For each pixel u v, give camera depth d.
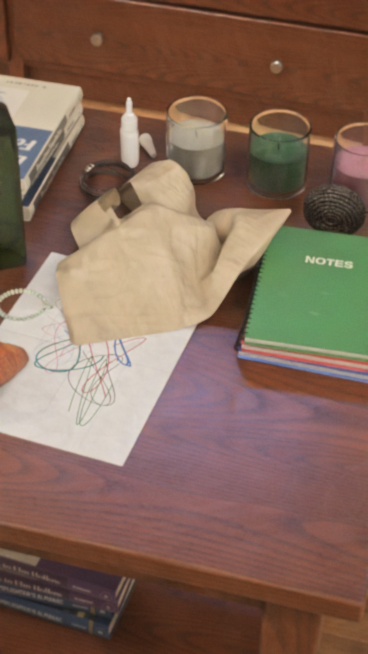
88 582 1.739
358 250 1.519
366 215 1.635
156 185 1.547
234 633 1.831
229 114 3.166
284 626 1.298
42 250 1.569
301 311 1.433
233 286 1.523
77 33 3.073
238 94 3.087
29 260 1.554
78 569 1.755
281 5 2.884
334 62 2.941
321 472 1.302
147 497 1.273
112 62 3.099
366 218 1.630
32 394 1.379
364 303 1.445
